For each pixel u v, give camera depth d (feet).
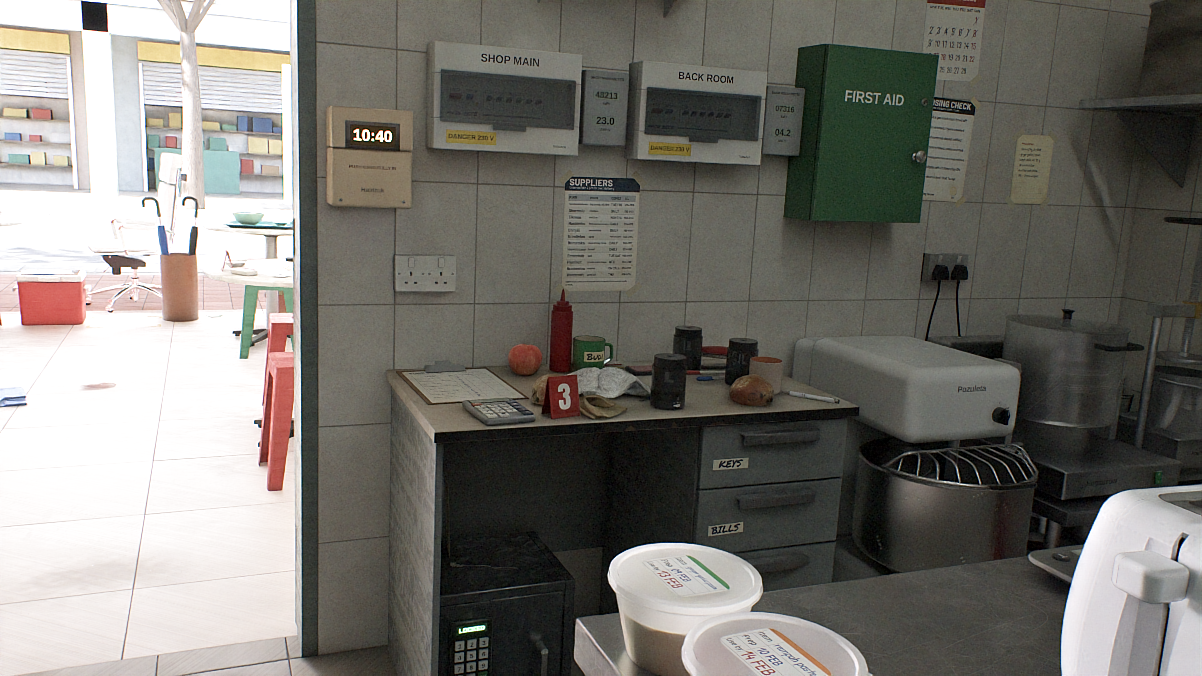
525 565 7.657
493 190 7.866
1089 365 8.555
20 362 17.598
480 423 6.374
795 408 7.206
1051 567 3.185
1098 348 8.436
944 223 9.663
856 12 8.824
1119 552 2.129
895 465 8.722
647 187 8.373
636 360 8.655
